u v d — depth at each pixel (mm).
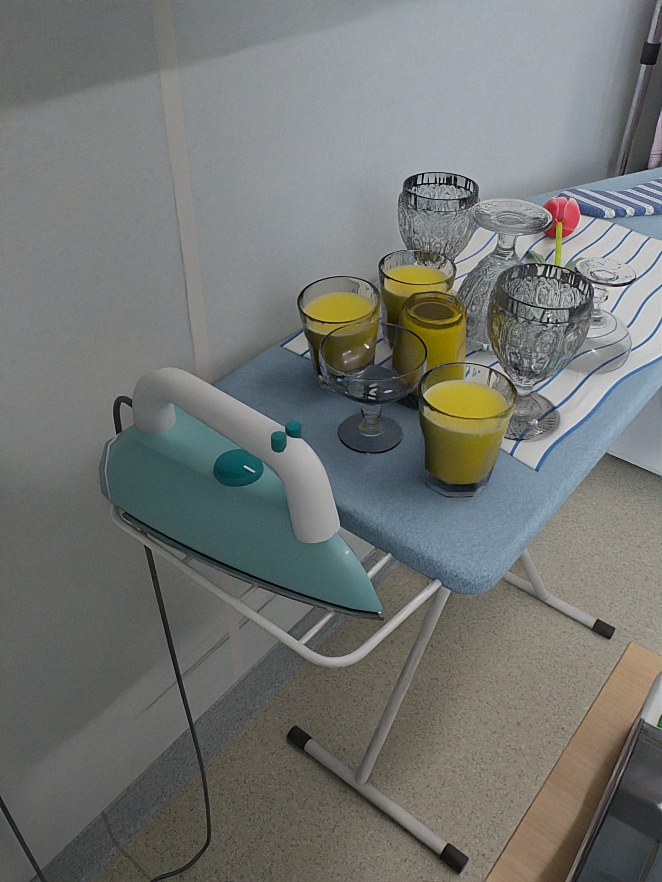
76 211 750
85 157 734
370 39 987
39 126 685
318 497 579
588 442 764
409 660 1322
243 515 621
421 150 1187
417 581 1761
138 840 1317
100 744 1165
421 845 1314
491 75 1259
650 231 1145
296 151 964
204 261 916
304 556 608
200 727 1390
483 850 1308
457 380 701
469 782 1399
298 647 599
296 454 571
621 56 1649
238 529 625
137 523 690
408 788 1390
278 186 964
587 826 555
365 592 606
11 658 936
